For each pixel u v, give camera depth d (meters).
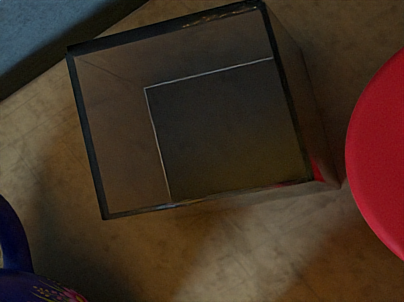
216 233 0.322
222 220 0.322
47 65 0.418
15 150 0.356
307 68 0.319
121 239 0.335
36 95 0.356
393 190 0.223
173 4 0.341
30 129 0.355
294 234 0.312
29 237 0.348
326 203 0.310
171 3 0.341
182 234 0.327
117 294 0.332
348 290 0.303
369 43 0.312
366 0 0.315
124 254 0.333
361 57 0.313
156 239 0.330
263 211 0.317
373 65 0.311
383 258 0.300
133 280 0.331
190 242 0.325
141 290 0.329
